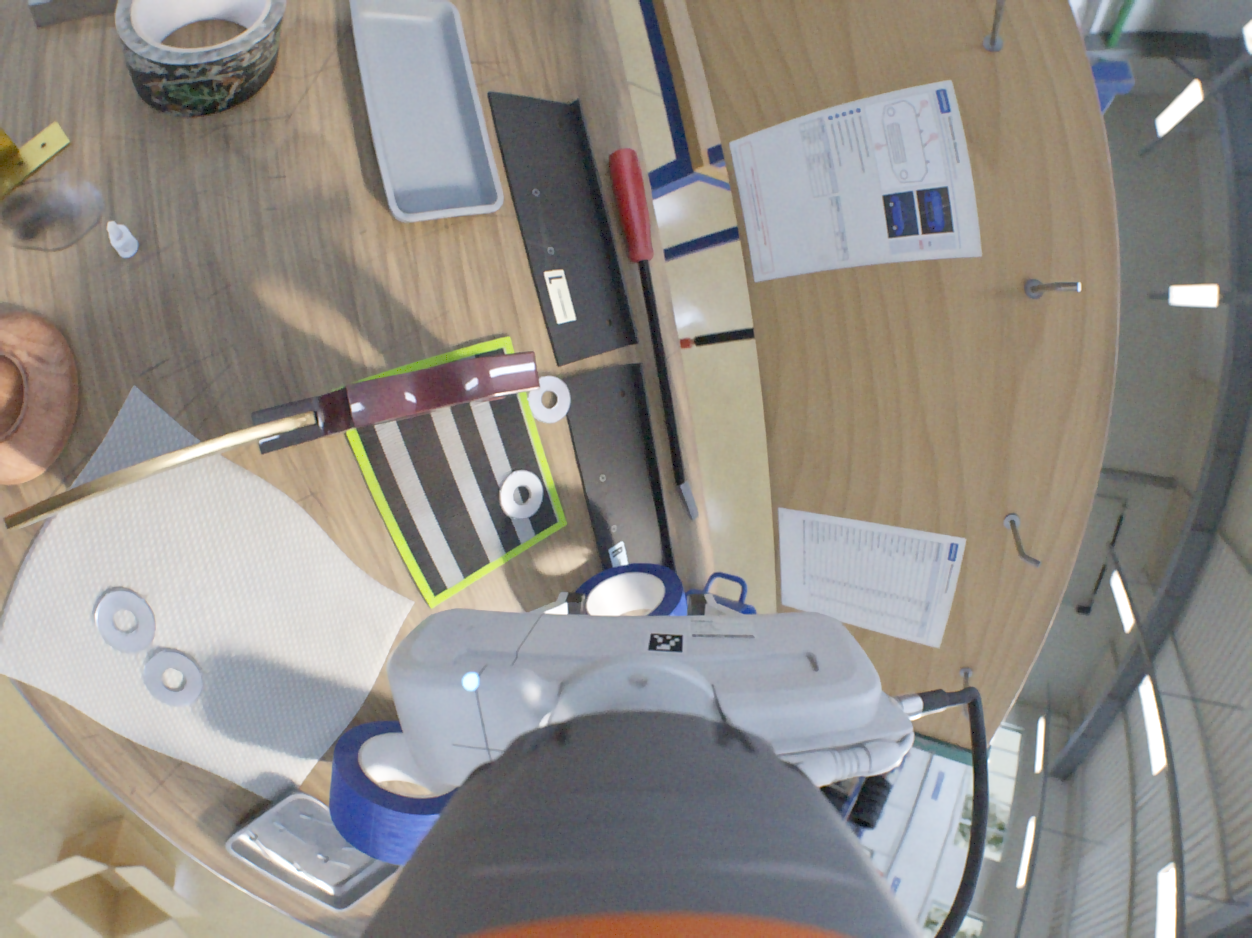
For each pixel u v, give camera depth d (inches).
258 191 5.74
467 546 12.32
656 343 16.92
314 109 5.88
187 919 15.12
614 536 17.30
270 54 3.82
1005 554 11.58
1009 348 9.19
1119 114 103.54
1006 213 7.45
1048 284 6.54
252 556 7.51
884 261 10.66
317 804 8.05
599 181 12.92
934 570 13.84
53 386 2.82
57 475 3.32
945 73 6.24
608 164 13.79
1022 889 182.83
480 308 11.46
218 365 6.26
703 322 74.91
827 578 17.66
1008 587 11.83
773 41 8.53
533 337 13.10
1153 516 205.49
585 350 14.68
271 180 5.88
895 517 14.26
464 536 12.20
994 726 13.82
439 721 4.40
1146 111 86.23
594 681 4.71
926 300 10.36
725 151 12.00
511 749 2.72
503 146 10.32
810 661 5.77
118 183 2.85
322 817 8.62
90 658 3.88
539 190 11.77
